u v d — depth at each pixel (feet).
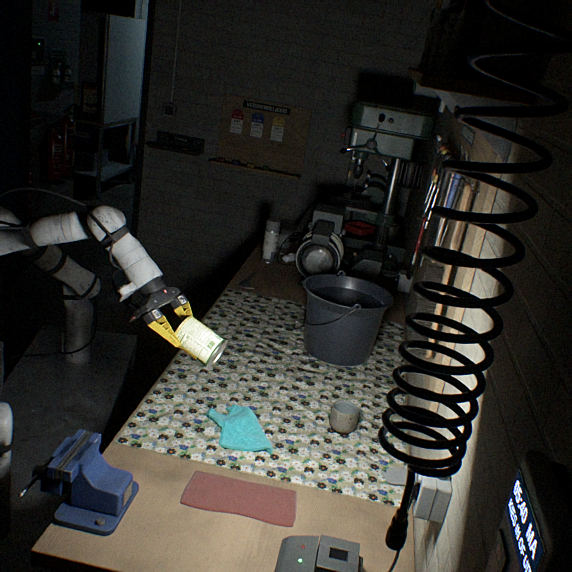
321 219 9.187
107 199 23.285
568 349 2.415
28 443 6.031
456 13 4.187
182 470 5.092
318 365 7.141
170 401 5.982
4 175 14.128
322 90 13.126
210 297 14.951
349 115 13.208
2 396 6.667
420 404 5.879
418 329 2.715
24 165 15.049
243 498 4.888
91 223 4.759
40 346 7.756
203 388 6.292
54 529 4.308
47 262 6.644
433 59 5.542
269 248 10.059
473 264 2.523
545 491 1.985
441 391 4.850
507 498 2.787
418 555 4.529
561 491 2.040
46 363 7.414
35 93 18.396
